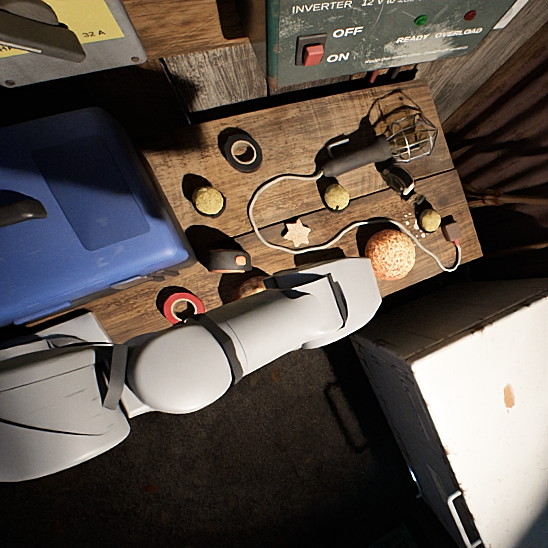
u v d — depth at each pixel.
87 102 0.483
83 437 0.209
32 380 0.192
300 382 1.502
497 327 0.863
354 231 0.745
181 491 1.363
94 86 0.459
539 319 0.916
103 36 0.287
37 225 0.407
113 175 0.431
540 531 1.041
